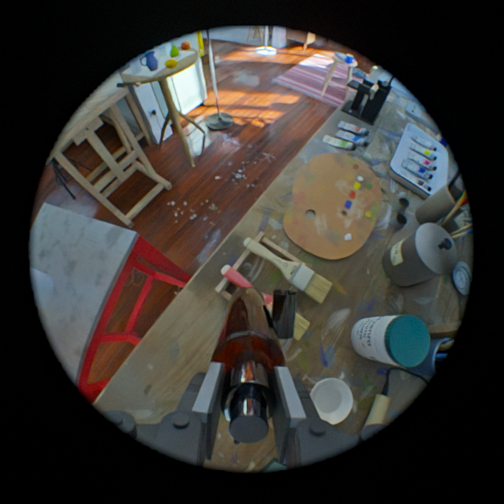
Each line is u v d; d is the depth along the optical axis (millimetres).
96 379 1097
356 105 642
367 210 505
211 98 2118
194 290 434
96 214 1551
